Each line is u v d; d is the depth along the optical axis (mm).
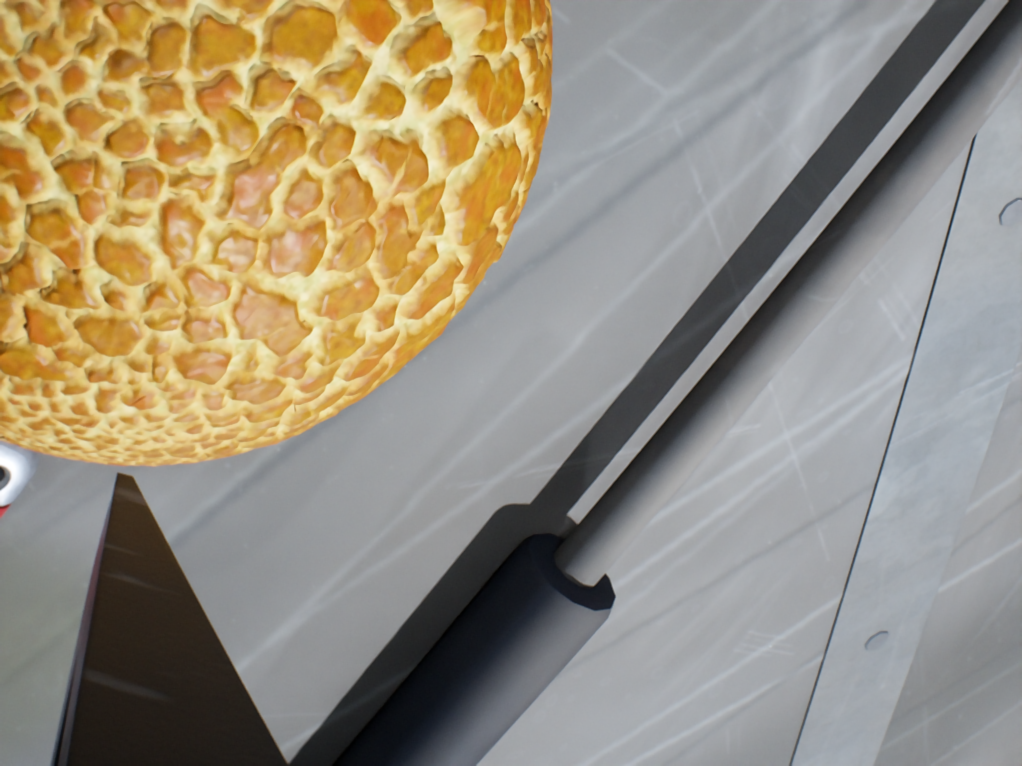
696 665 432
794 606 434
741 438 381
